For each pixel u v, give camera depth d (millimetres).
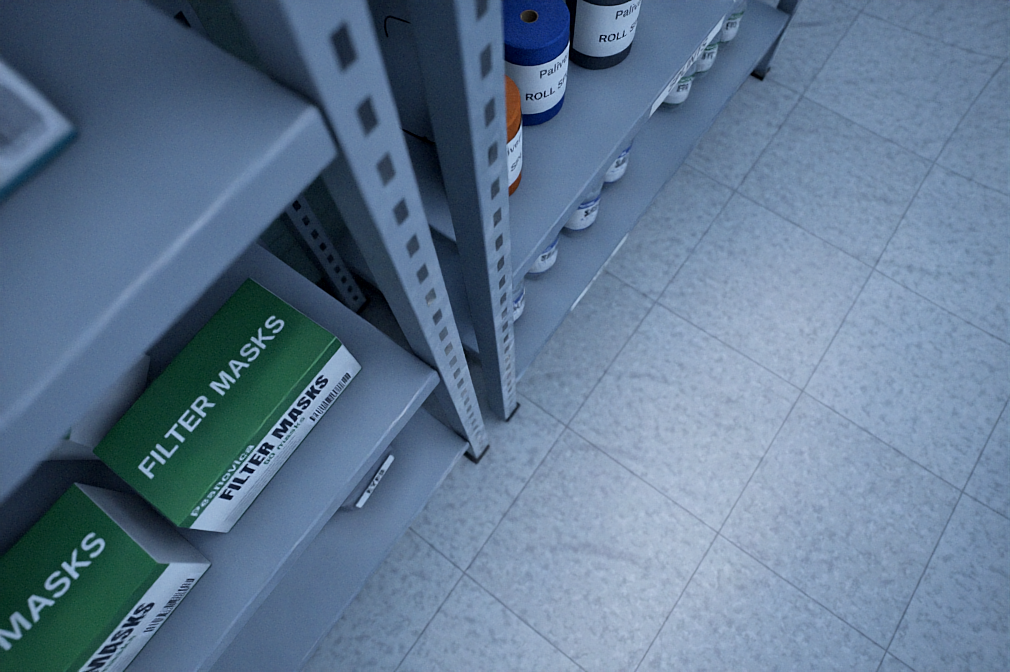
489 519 1026
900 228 1185
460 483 1049
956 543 984
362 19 232
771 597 968
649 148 1068
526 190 638
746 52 1135
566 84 683
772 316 1132
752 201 1218
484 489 1043
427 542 1018
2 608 435
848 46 1347
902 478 1022
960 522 994
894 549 984
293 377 485
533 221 624
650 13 715
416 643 966
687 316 1139
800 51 1347
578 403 1089
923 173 1226
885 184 1221
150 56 256
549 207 629
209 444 469
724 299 1148
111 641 447
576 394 1095
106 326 216
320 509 533
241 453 470
